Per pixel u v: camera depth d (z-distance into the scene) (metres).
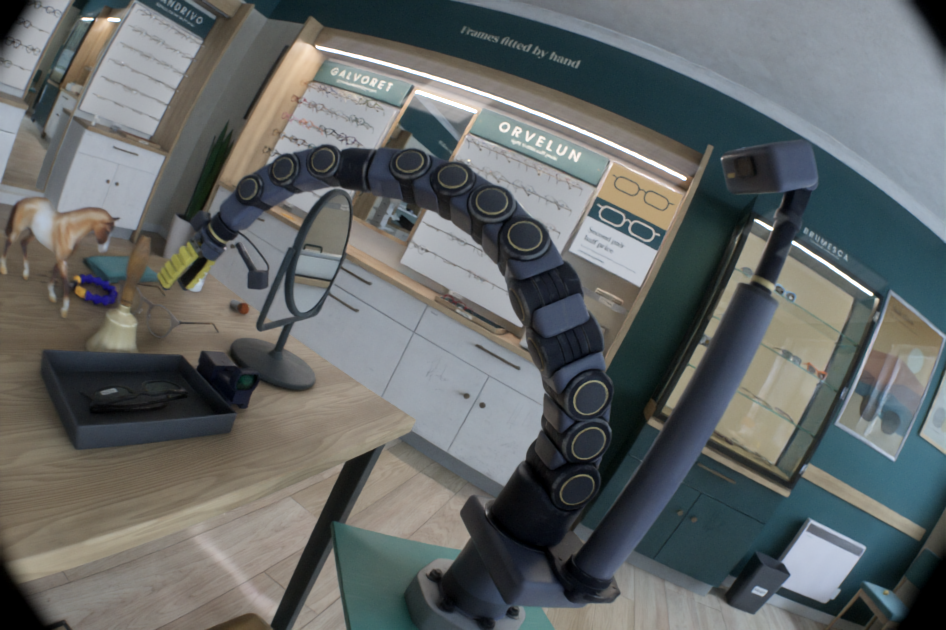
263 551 1.208
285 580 1.140
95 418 0.353
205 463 0.415
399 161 0.551
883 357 2.061
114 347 0.455
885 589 1.690
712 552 2.015
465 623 0.510
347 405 0.747
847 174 2.170
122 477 0.317
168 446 0.401
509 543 0.505
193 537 1.085
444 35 2.943
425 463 2.385
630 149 2.340
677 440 0.448
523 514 0.518
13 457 0.233
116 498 0.291
